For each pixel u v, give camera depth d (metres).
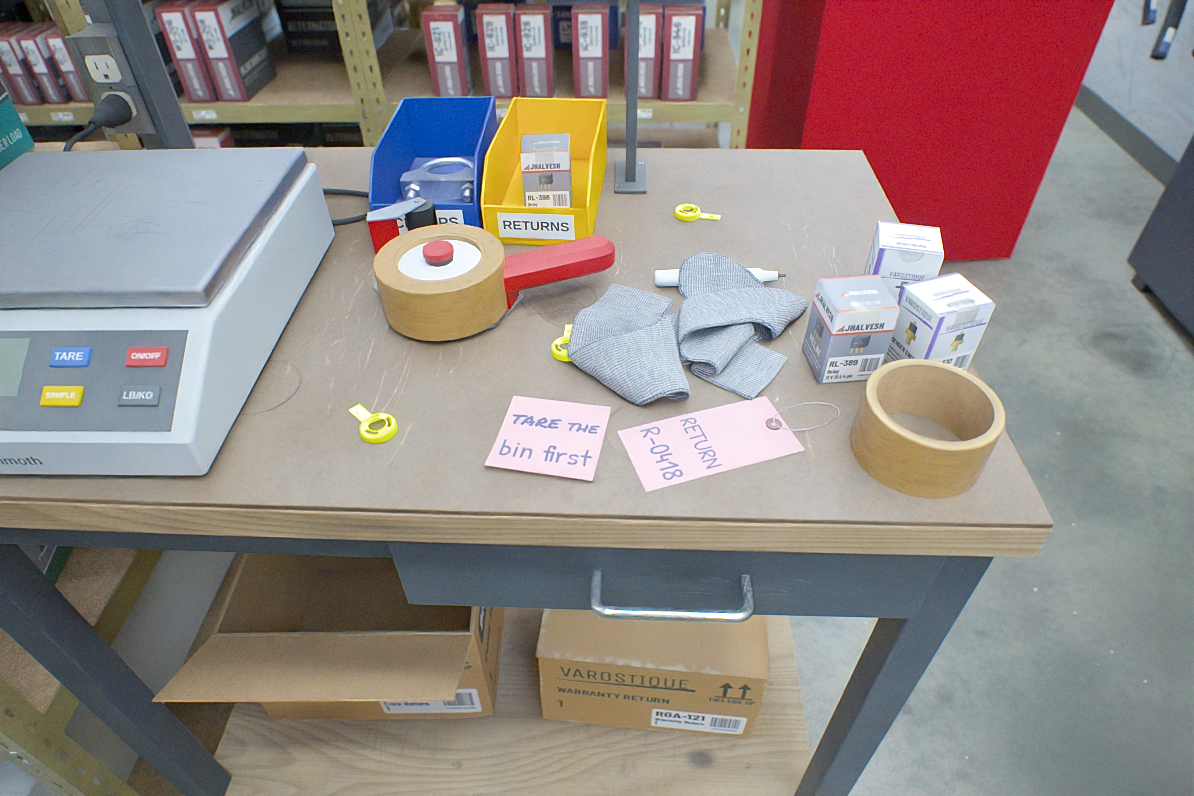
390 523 0.497
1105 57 3.073
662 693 0.971
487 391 0.572
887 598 0.554
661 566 0.538
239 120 1.824
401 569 0.555
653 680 0.949
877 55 1.871
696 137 2.348
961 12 1.814
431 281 0.589
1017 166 2.118
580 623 0.976
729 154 0.878
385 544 0.565
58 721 0.822
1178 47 2.646
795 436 0.532
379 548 0.569
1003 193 2.175
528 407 0.556
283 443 0.533
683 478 0.503
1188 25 2.595
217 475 0.511
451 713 1.057
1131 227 2.496
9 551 0.632
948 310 0.525
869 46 1.854
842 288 0.547
